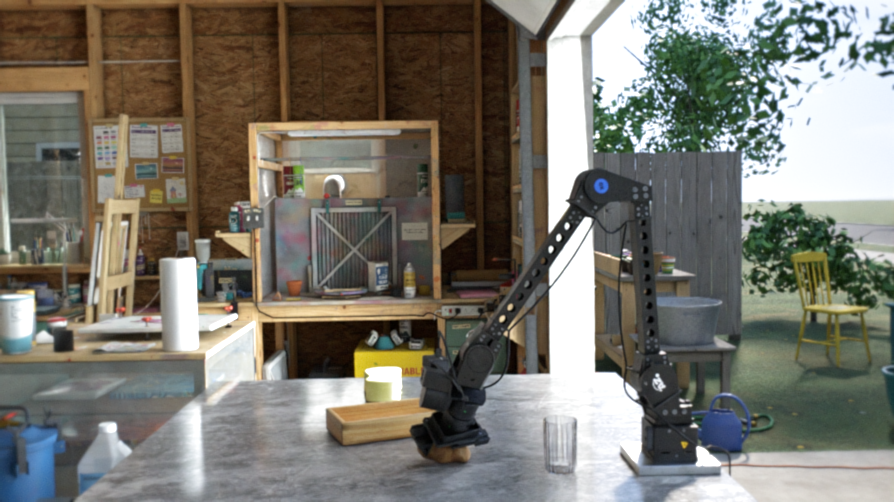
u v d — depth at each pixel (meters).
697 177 8.052
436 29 5.424
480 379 1.574
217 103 5.429
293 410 2.147
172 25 5.395
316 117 5.444
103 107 5.389
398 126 4.484
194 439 1.895
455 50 5.434
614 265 6.173
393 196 5.483
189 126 5.277
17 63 5.393
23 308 2.569
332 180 5.151
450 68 5.440
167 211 5.464
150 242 5.474
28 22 5.379
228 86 5.423
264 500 1.498
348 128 4.480
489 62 5.442
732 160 8.047
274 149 5.452
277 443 1.853
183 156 5.293
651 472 1.596
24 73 5.259
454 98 5.452
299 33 5.411
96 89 5.281
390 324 5.532
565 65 3.846
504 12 3.819
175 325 2.557
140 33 5.395
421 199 4.982
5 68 5.256
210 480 1.611
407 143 5.464
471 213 5.498
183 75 5.276
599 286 7.213
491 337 1.584
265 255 5.491
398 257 5.000
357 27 5.415
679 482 1.558
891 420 5.155
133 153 5.286
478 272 4.941
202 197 5.463
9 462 2.150
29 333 2.596
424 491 1.531
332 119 5.447
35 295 5.266
